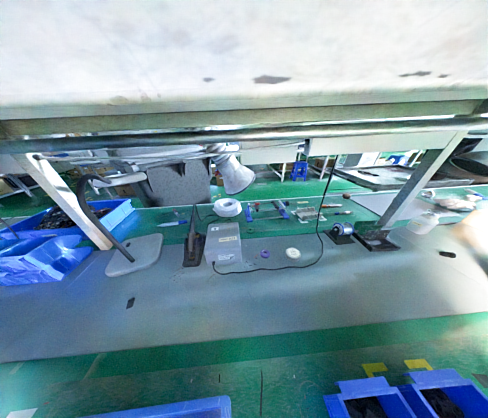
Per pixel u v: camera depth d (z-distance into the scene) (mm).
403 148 443
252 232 653
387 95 53
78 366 302
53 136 4800
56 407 258
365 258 513
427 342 312
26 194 3522
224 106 60
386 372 277
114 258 536
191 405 225
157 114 350
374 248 526
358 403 240
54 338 347
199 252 559
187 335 341
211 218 788
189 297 419
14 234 572
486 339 312
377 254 526
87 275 500
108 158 412
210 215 804
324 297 403
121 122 354
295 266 490
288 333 336
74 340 342
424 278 439
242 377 279
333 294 409
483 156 618
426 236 597
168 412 220
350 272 467
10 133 350
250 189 3179
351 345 313
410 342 313
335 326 344
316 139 409
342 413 209
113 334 349
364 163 3293
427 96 60
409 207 795
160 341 334
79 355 318
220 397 230
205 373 286
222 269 498
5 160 382
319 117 379
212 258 480
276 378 276
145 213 869
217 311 384
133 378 284
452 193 927
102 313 391
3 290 464
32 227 722
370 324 344
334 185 3173
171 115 353
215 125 373
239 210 808
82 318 383
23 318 389
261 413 243
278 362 295
